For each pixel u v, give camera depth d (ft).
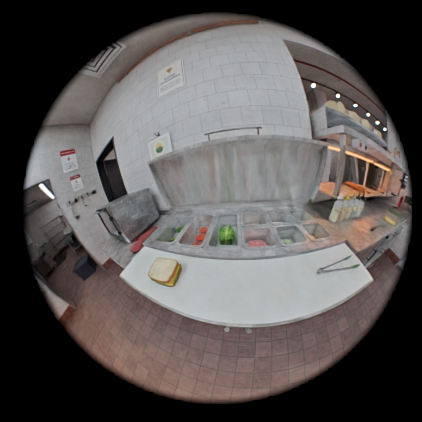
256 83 1.038
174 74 1.001
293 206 2.021
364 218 0.765
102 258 3.161
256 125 1.615
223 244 1.732
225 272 1.005
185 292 0.800
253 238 1.678
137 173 2.698
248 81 1.046
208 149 1.568
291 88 0.863
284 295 0.595
